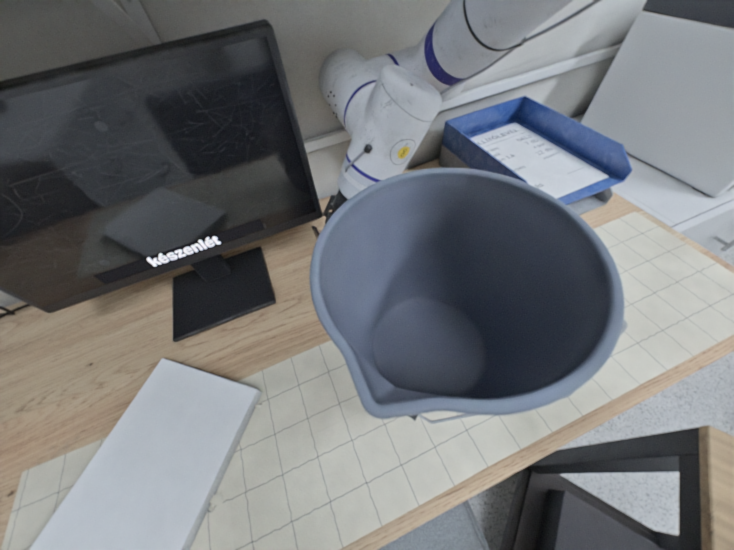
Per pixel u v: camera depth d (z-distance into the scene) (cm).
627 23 78.0
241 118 40.1
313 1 50.0
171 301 64.5
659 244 60.2
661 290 54.1
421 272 52.7
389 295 54.3
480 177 37.5
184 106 36.6
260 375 52.2
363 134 42.4
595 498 82.0
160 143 38.6
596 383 45.8
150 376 51.7
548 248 34.9
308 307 59.9
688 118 67.4
